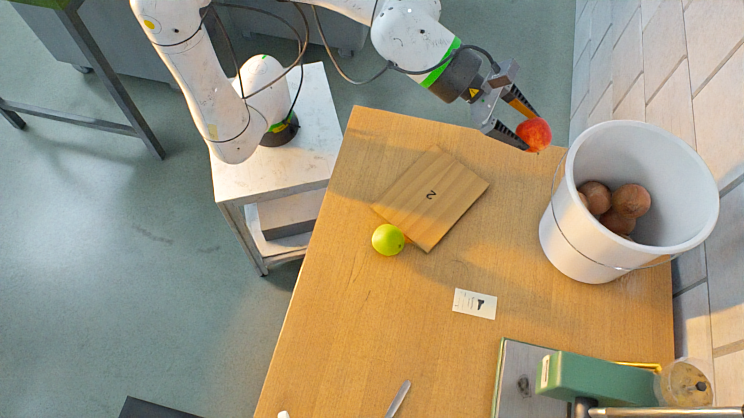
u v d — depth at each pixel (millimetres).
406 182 1162
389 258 1086
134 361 1785
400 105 2352
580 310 1038
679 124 1251
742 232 915
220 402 1727
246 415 1709
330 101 1536
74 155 2193
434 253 1093
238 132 1151
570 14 2666
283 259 1843
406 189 1153
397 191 1151
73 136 2241
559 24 2628
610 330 1019
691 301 1032
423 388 961
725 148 1027
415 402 949
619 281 1069
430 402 949
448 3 2686
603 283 1067
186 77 982
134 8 844
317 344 997
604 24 2088
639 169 1025
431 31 822
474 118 884
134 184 2129
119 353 1797
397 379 968
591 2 2391
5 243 1990
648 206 1010
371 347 996
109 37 2052
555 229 1004
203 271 1951
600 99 1951
